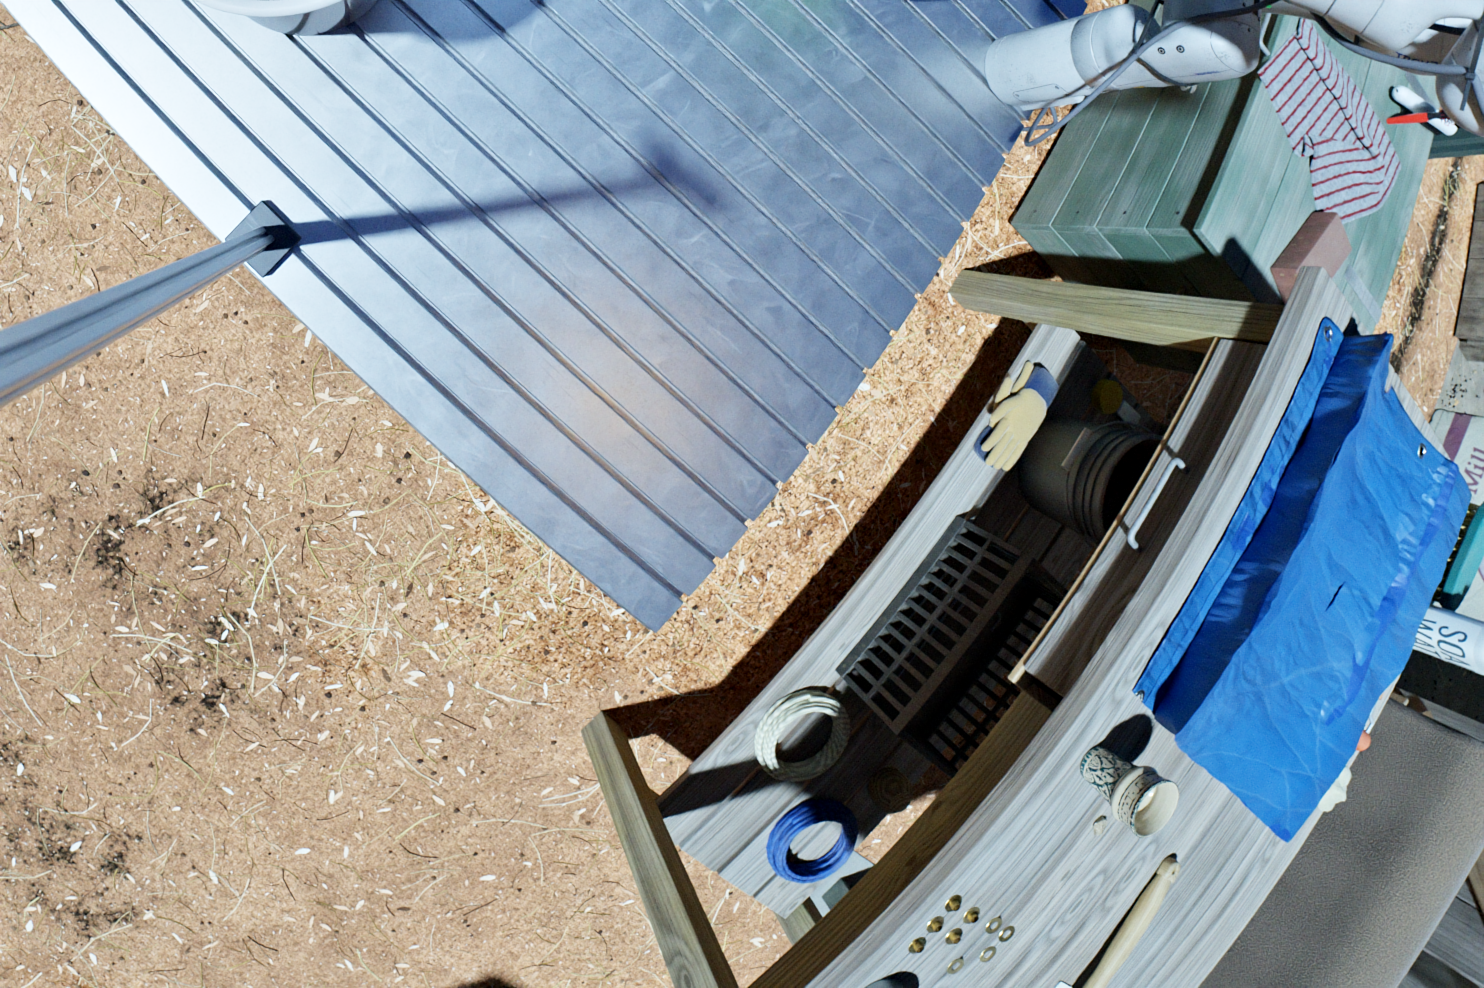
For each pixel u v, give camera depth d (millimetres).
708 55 842
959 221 807
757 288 781
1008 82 800
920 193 804
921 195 803
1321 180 1035
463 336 783
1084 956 521
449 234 796
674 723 1331
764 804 1083
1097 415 1251
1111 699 622
